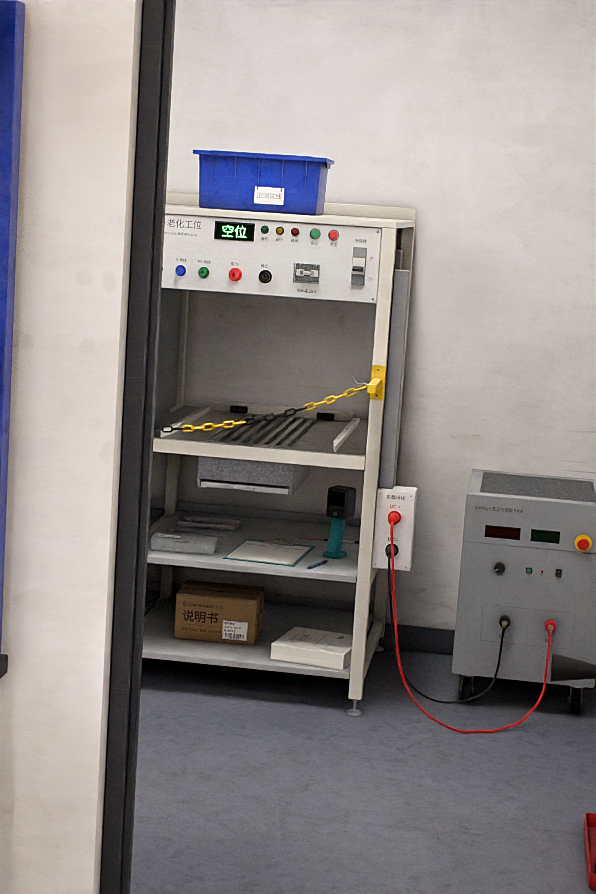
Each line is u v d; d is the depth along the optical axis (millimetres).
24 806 2627
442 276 5503
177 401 5646
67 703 2591
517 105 5386
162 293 5288
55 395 2520
